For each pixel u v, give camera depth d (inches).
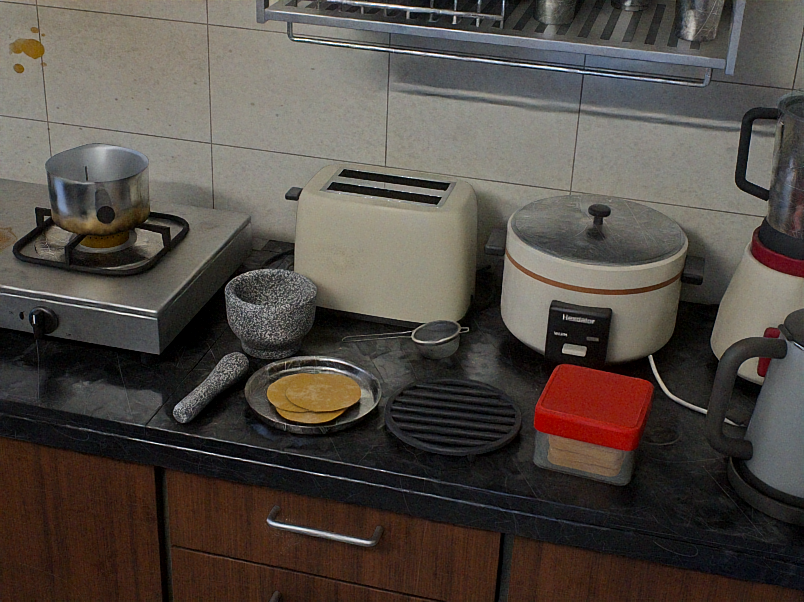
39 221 73.20
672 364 70.17
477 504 59.27
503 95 74.50
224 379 64.84
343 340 71.05
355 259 71.30
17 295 67.24
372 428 63.09
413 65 75.10
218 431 62.29
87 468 65.87
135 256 70.89
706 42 61.78
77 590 70.09
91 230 69.43
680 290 69.86
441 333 70.90
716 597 59.13
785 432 56.56
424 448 60.66
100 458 65.32
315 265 72.27
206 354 69.10
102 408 63.75
